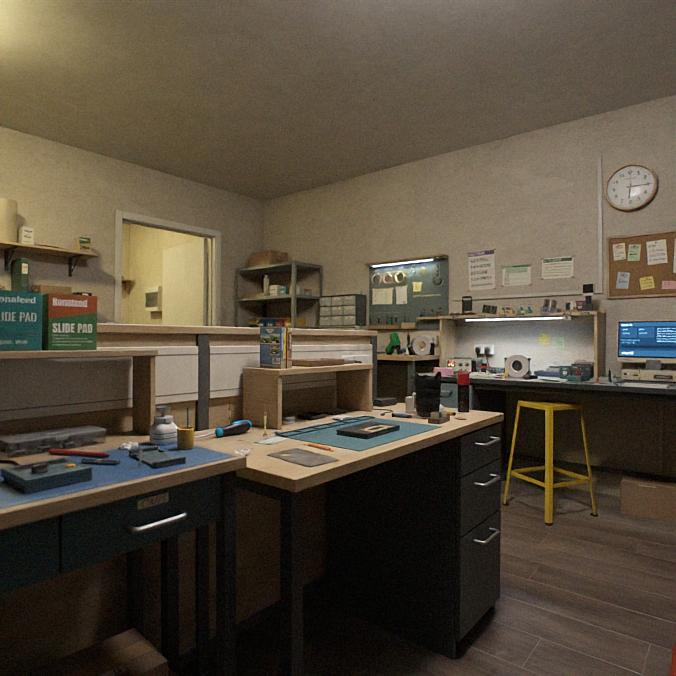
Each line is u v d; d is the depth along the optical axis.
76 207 3.803
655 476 2.921
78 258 3.667
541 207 3.442
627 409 3.087
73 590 1.158
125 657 1.011
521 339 3.527
